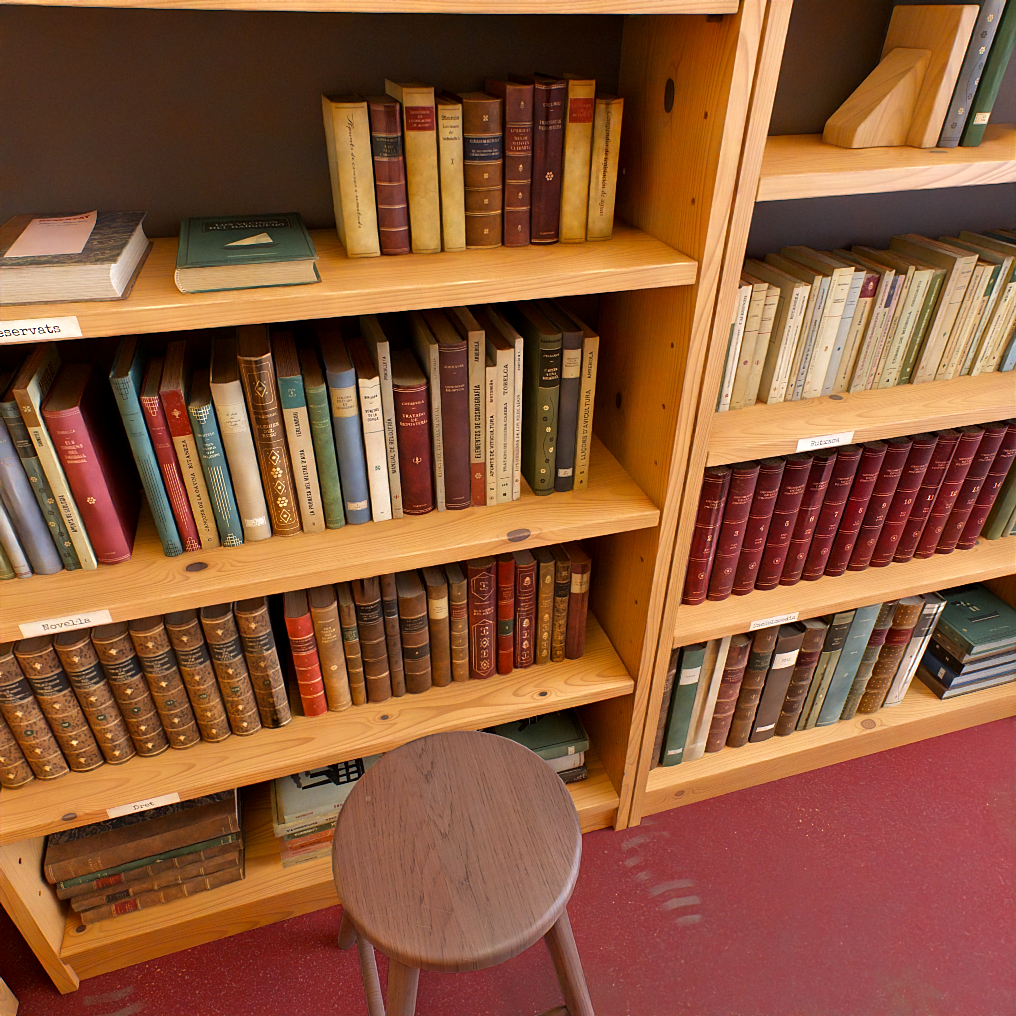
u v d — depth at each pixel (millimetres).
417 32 826
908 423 1022
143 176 824
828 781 1465
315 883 1191
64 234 721
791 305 978
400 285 722
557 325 902
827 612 1202
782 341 1005
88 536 857
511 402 910
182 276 685
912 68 877
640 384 982
